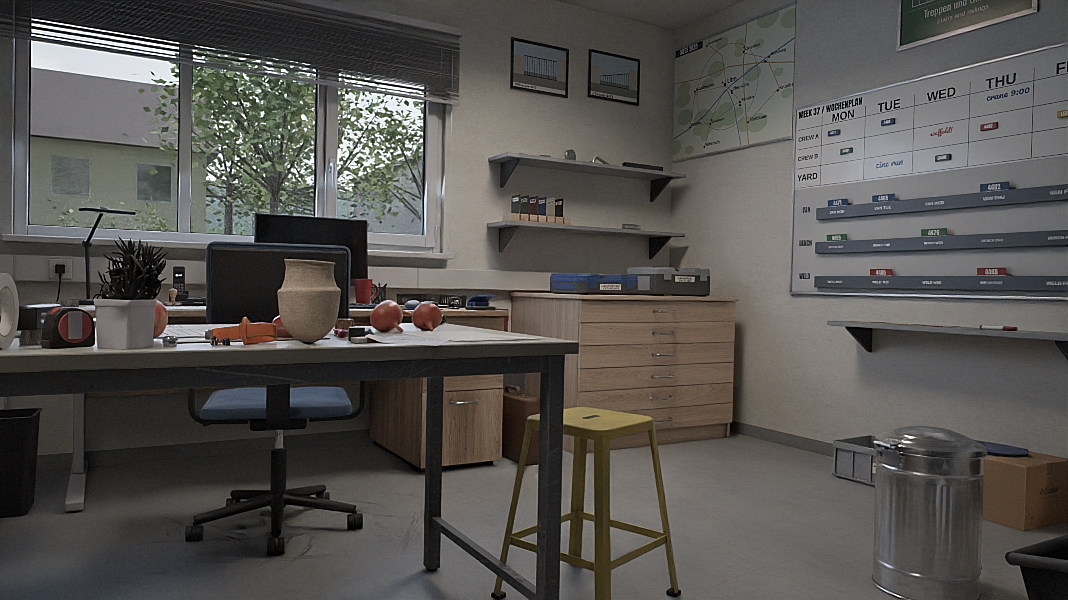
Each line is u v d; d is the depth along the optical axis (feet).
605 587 5.986
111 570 7.126
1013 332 9.524
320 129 12.677
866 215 12.060
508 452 12.004
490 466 11.538
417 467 11.183
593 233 15.260
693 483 10.785
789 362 13.541
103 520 8.585
